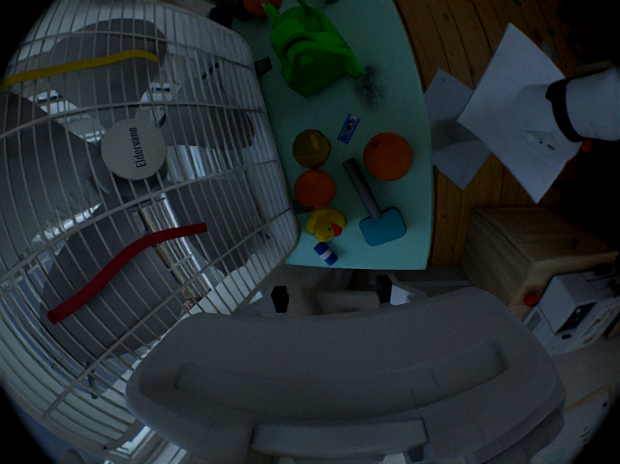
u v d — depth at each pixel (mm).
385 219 290
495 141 221
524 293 298
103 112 80
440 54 429
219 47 196
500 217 534
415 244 310
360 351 56
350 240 371
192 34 114
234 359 57
